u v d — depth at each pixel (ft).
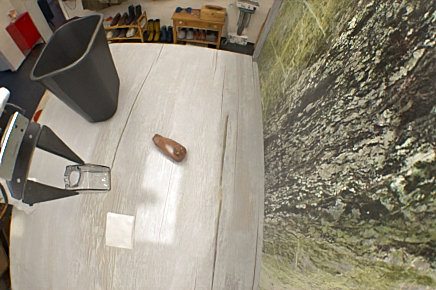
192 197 2.137
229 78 2.927
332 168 1.063
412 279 0.273
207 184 2.221
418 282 0.235
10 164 0.398
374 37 0.625
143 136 2.342
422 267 0.251
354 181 0.839
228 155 2.400
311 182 1.293
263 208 2.192
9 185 0.460
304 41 1.475
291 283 1.205
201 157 2.341
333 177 1.040
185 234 1.962
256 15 5.995
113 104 2.223
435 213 0.279
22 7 3.540
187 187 2.175
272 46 2.394
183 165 2.271
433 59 0.273
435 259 0.205
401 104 0.520
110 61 2.033
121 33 6.248
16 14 3.545
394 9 0.400
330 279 0.804
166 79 2.754
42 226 1.638
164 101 2.589
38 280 1.294
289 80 1.835
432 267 0.203
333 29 1.006
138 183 2.106
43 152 2.016
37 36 5.487
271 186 2.075
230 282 1.797
